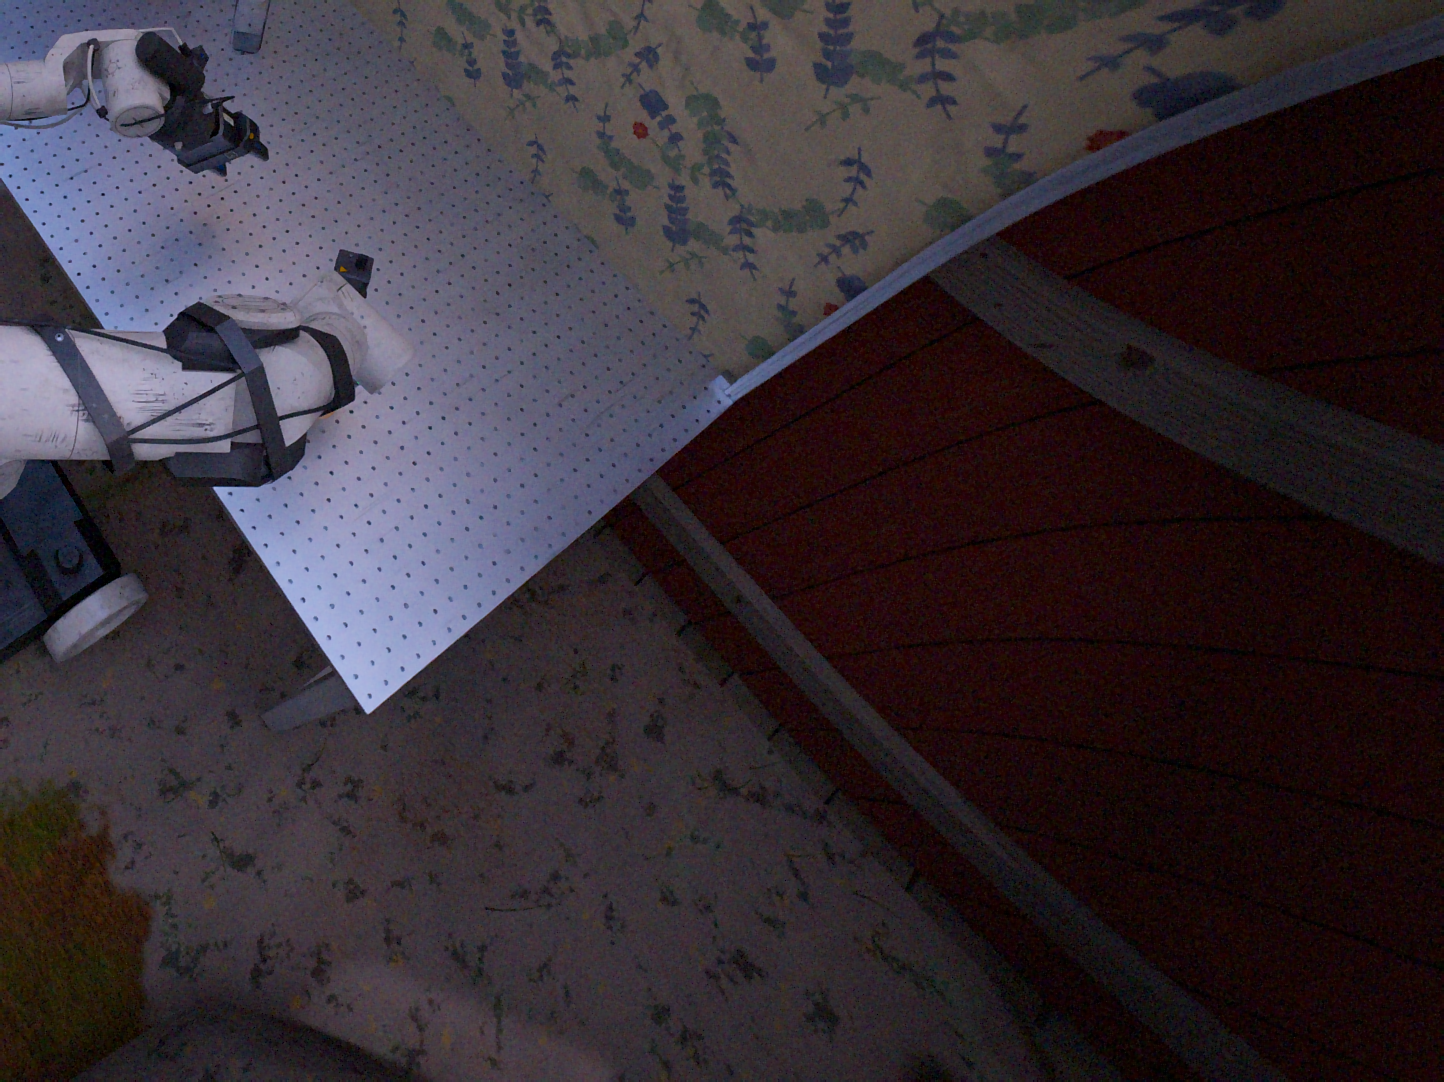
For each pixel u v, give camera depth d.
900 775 1.486
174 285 1.272
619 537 1.880
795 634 1.555
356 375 0.882
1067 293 0.978
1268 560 1.027
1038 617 1.209
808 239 1.072
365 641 1.053
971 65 0.850
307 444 1.170
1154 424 0.976
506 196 1.411
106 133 1.400
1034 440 1.094
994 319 1.024
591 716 1.709
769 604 1.578
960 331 1.096
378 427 1.191
